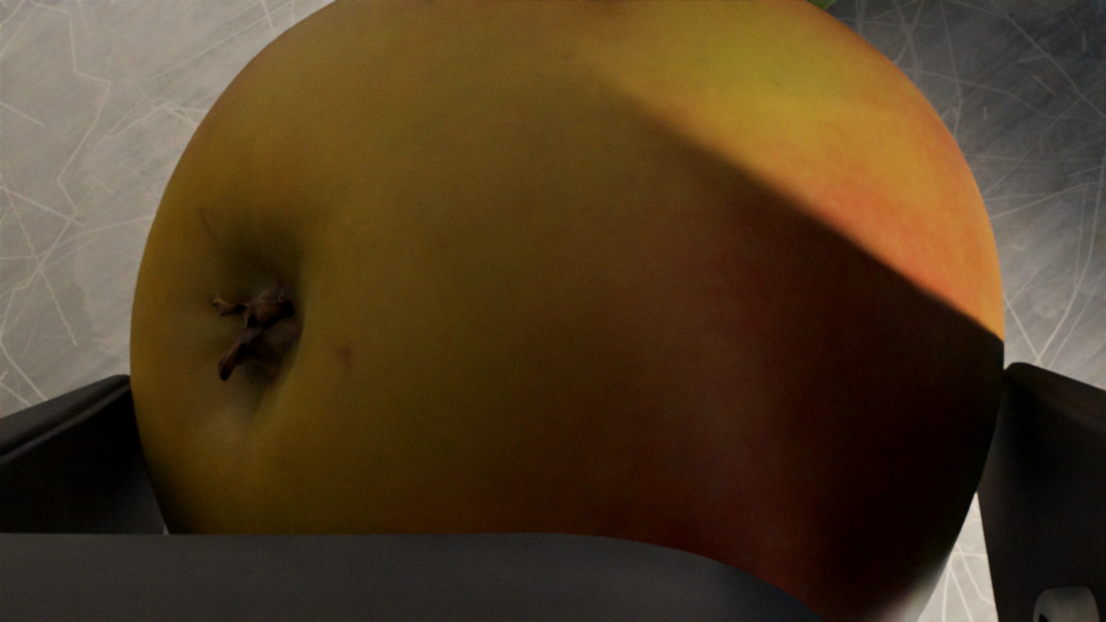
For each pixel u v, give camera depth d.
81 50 0.302
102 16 0.303
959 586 0.298
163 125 0.301
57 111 0.300
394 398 0.114
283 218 0.121
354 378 0.115
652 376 0.114
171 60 0.303
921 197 0.124
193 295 0.128
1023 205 0.308
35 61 0.301
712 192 0.116
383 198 0.116
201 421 0.127
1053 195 0.308
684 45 0.122
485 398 0.113
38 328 0.295
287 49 0.130
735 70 0.121
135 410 0.135
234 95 0.129
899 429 0.121
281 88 0.125
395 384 0.114
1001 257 0.306
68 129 0.300
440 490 0.114
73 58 0.302
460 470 0.114
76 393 0.135
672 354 0.114
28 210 0.298
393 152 0.117
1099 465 0.117
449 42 0.122
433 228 0.114
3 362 0.294
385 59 0.122
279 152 0.121
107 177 0.299
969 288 0.127
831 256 0.118
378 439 0.114
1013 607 0.139
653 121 0.117
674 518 0.115
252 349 0.124
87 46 0.302
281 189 0.121
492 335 0.113
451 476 0.114
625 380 0.114
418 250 0.114
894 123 0.126
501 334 0.113
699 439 0.115
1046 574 0.130
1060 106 0.310
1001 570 0.143
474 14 0.124
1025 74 0.311
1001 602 0.143
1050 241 0.307
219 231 0.126
